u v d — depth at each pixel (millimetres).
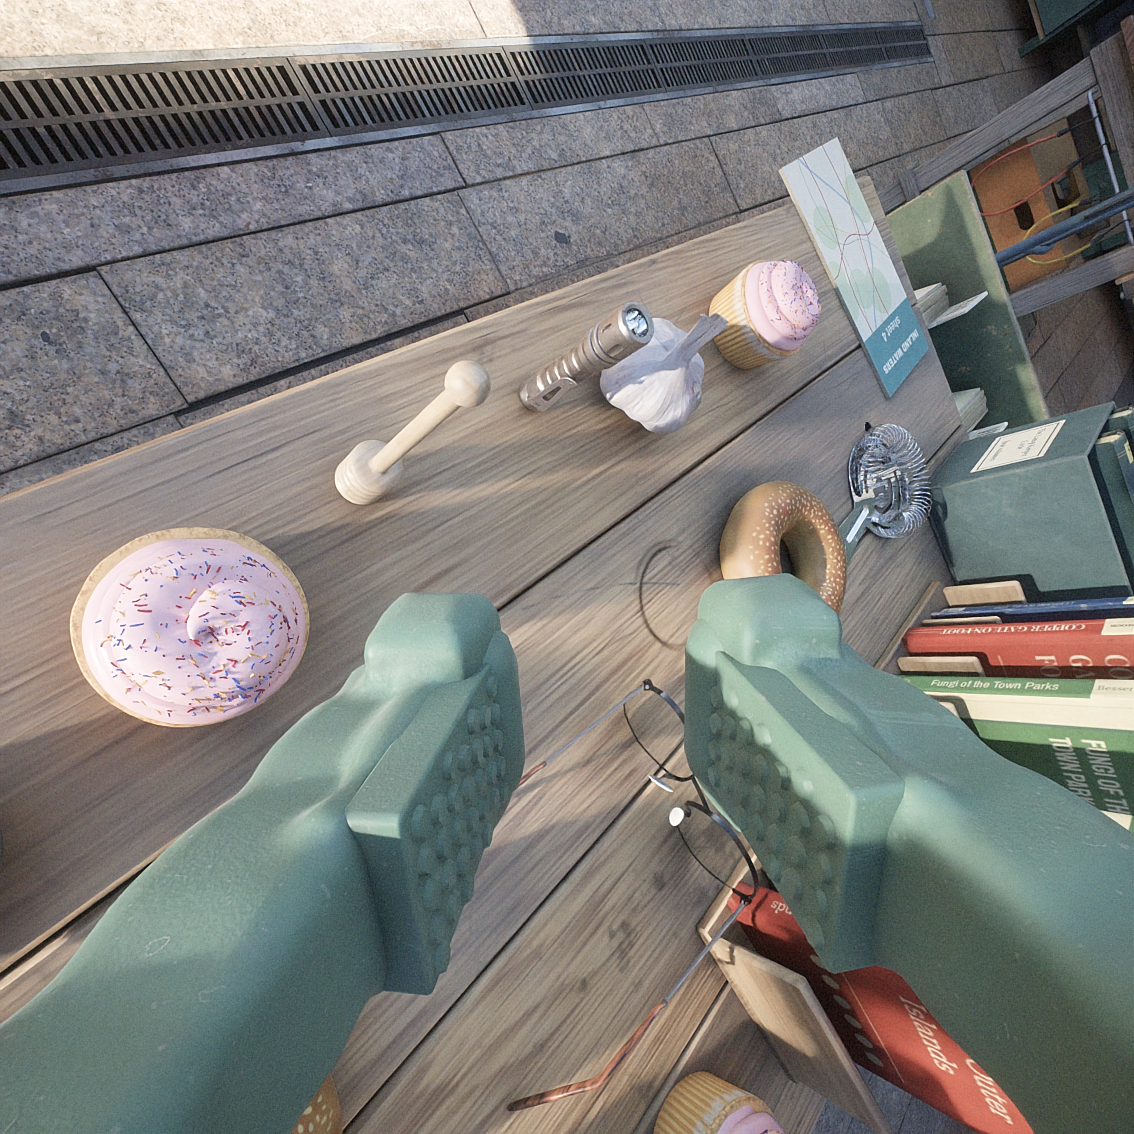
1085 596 473
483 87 1247
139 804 195
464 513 273
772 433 412
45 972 178
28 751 181
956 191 730
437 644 73
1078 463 430
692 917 323
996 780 54
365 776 57
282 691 223
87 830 187
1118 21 3482
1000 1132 264
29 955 179
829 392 458
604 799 299
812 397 444
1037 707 364
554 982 272
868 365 497
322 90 1049
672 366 293
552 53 1367
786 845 62
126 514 202
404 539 256
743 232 419
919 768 57
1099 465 448
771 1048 341
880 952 56
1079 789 375
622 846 302
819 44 2083
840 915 55
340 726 67
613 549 320
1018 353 773
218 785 208
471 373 157
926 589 510
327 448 242
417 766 58
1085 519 446
